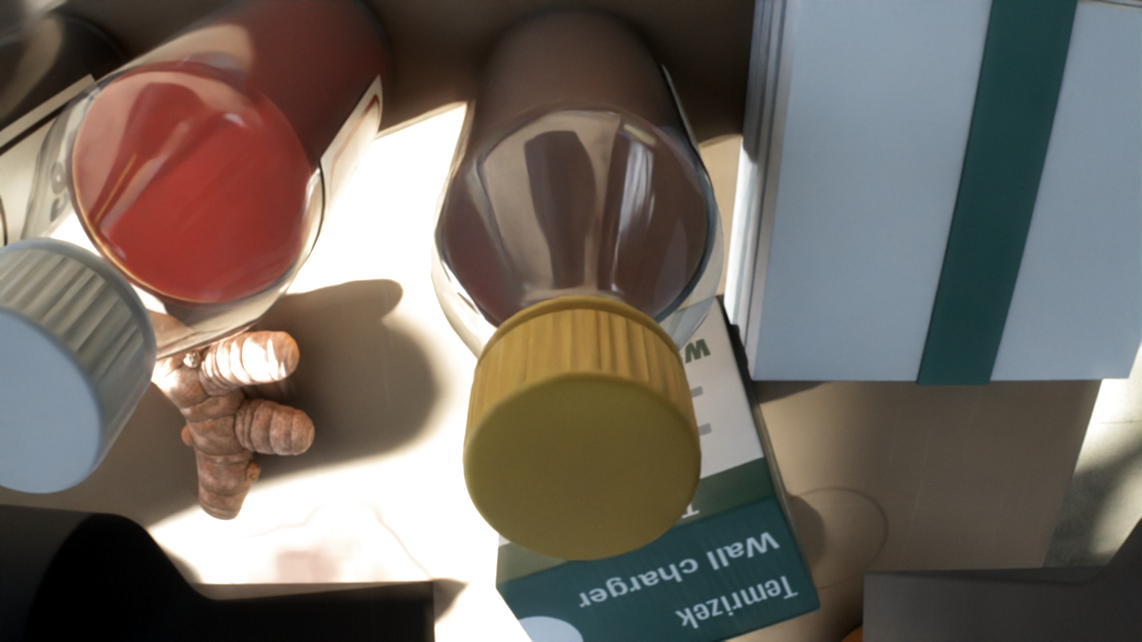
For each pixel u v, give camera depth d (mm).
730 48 258
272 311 288
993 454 331
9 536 53
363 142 214
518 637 360
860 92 215
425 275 285
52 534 53
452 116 263
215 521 327
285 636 80
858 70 212
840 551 348
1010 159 223
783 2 218
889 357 249
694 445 116
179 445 310
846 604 362
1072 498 1546
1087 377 257
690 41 257
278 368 272
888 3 205
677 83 262
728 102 265
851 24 207
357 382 302
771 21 234
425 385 304
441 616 353
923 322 245
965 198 228
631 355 117
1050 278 241
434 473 320
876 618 114
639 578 220
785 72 217
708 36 256
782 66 222
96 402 109
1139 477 1537
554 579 219
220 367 273
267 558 336
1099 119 220
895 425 322
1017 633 77
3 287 106
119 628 57
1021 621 77
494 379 118
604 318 122
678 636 230
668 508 120
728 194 279
